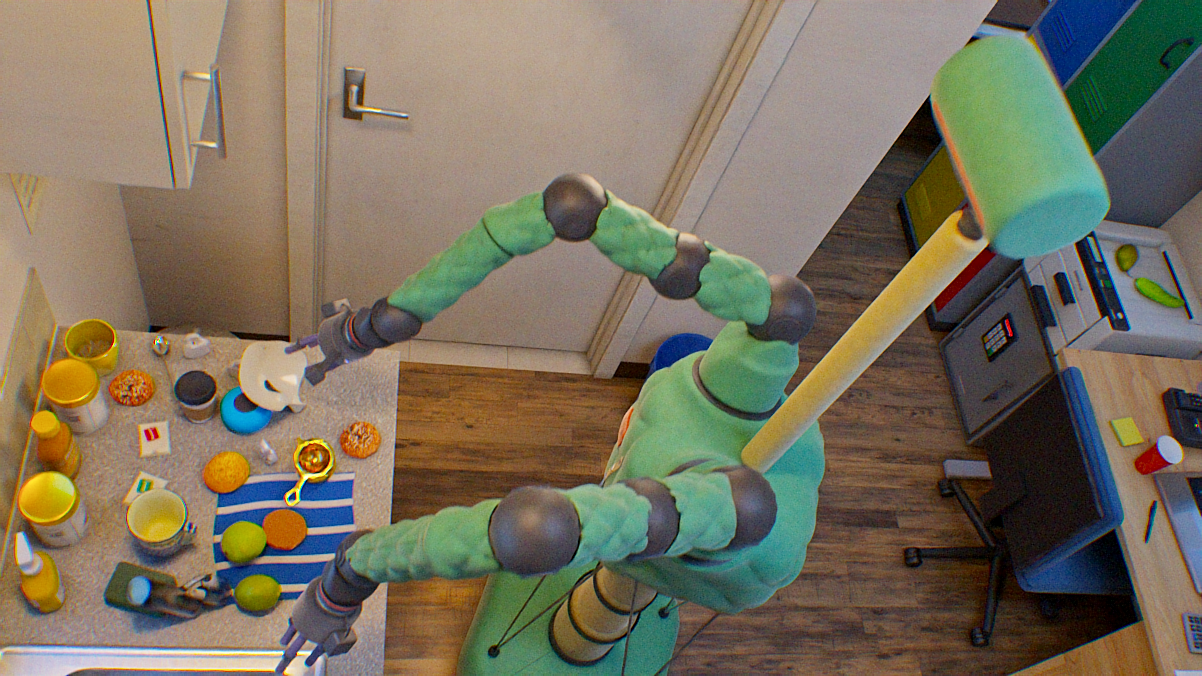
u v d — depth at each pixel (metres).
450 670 2.540
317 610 1.327
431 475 2.791
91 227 1.981
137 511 1.555
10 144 1.226
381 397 1.874
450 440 2.862
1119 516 2.274
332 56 2.015
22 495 1.480
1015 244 0.936
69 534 1.545
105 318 2.163
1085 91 2.897
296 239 2.382
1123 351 2.876
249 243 2.400
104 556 1.591
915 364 3.528
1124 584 2.729
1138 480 2.568
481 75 2.091
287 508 1.717
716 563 1.509
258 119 2.044
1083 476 2.353
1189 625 2.362
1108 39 2.813
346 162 2.292
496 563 1.073
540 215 1.401
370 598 1.682
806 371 3.370
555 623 2.440
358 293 2.757
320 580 1.342
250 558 1.621
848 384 1.340
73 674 1.494
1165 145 2.797
